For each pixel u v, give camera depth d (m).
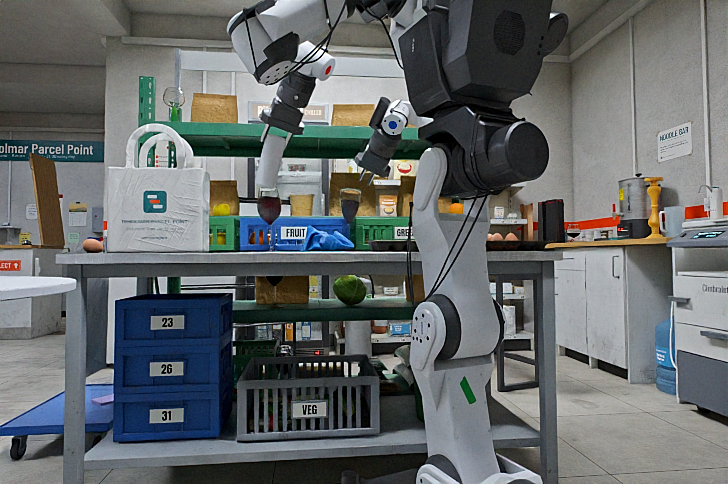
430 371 1.005
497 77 0.939
